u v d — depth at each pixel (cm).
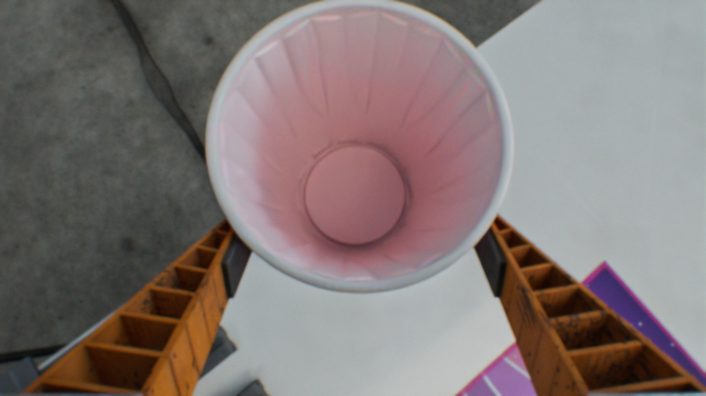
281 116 17.7
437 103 17.0
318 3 13.7
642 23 51.6
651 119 48.6
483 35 138.2
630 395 7.4
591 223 45.6
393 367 41.6
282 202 19.8
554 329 9.6
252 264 43.4
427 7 140.0
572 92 49.1
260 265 43.4
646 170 47.2
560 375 8.6
